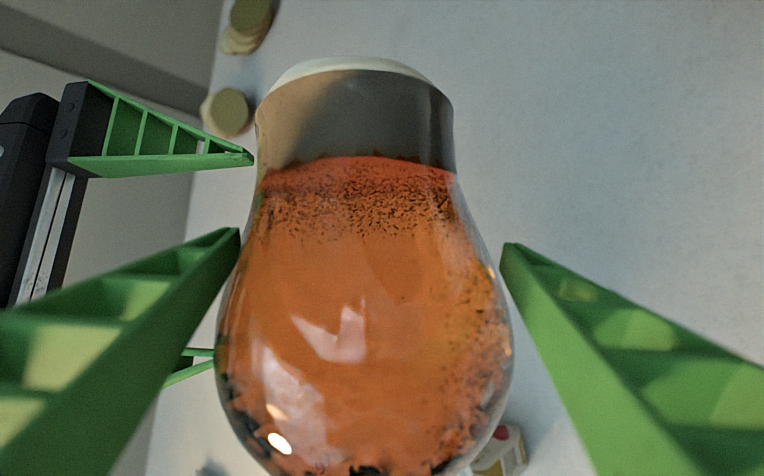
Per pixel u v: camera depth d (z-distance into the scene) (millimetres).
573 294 85
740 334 271
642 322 72
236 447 608
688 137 303
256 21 669
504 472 300
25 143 158
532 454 344
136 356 58
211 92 801
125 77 989
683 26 313
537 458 342
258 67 701
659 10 325
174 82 1080
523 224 374
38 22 853
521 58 395
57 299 66
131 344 57
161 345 65
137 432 1076
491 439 314
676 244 299
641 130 323
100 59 946
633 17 336
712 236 287
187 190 1117
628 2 340
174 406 741
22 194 157
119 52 974
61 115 164
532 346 355
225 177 726
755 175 276
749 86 284
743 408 59
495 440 315
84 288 70
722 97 293
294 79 107
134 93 1008
